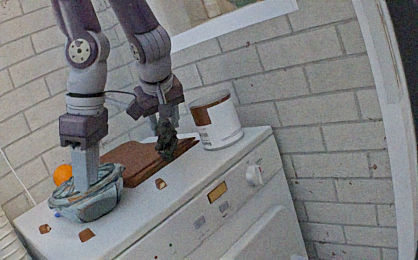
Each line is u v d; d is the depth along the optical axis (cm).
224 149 81.5
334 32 68.2
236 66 90.1
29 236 70.5
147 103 68.1
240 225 77.3
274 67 82.5
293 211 93.0
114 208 70.2
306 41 73.7
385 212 77.8
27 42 95.4
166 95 69.2
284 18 74.6
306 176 90.5
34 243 66.2
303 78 78.6
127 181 80.9
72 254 55.4
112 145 117.5
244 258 72.3
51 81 101.9
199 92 103.4
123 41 117.3
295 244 86.9
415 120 17.3
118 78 120.4
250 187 79.7
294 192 95.8
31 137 96.3
